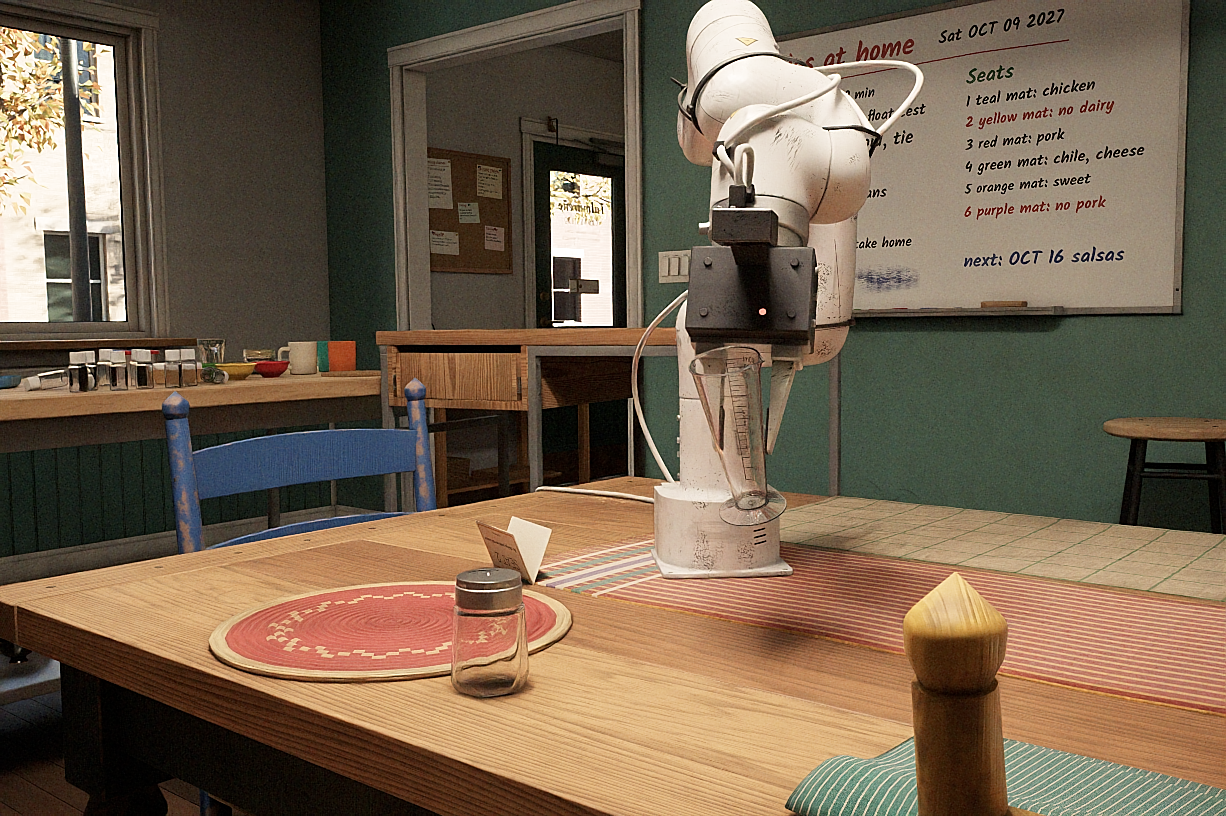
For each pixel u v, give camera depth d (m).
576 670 0.837
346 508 5.594
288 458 1.598
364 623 0.953
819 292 1.127
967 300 3.494
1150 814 0.574
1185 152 3.075
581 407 6.230
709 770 0.650
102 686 1.067
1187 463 3.139
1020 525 1.388
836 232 1.111
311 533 1.397
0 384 2.689
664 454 4.310
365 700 0.777
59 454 4.618
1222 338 3.063
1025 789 0.607
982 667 0.363
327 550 1.291
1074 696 0.769
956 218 3.499
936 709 0.370
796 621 0.956
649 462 4.359
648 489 1.725
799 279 0.837
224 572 1.184
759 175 0.853
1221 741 0.687
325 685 0.810
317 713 0.762
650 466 4.357
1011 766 0.638
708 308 0.847
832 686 0.795
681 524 1.132
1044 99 3.306
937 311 3.475
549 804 0.626
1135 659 0.843
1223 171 3.035
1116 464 3.259
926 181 3.553
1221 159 3.036
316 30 5.471
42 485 4.572
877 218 3.668
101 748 1.070
